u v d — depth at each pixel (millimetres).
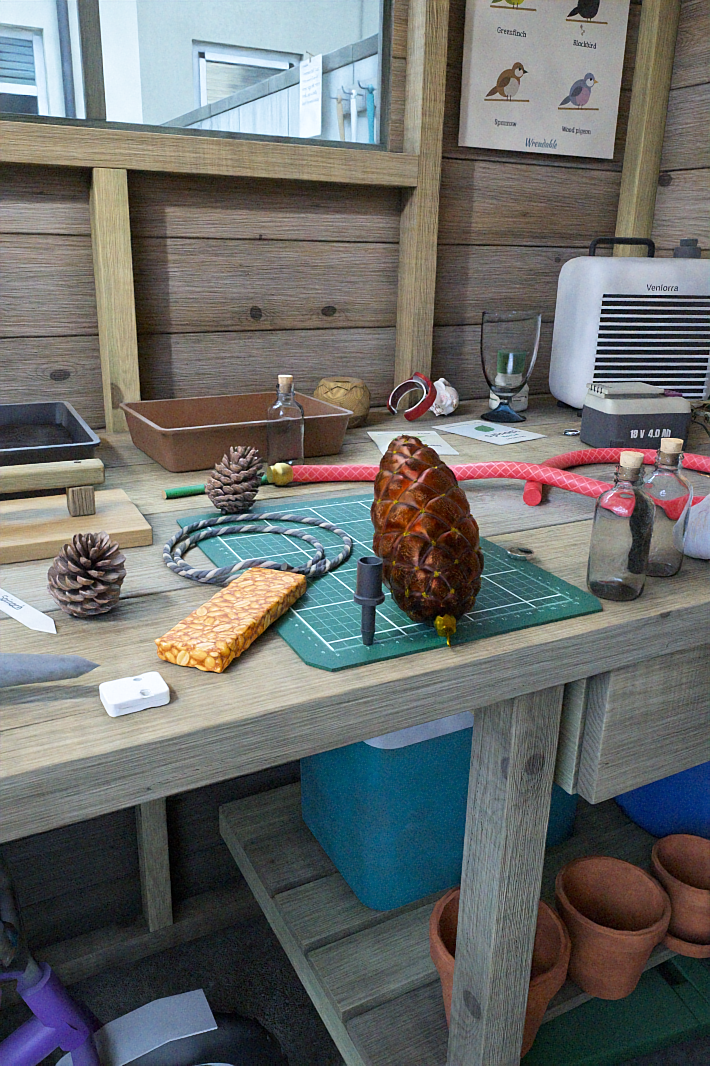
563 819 1183
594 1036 1164
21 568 604
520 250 1304
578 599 564
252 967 1300
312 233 1137
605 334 1144
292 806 1269
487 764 596
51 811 386
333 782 1103
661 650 566
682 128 1291
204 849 1366
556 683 525
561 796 1163
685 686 607
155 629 513
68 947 1274
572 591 577
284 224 1115
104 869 1283
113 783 397
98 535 510
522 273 1319
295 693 443
